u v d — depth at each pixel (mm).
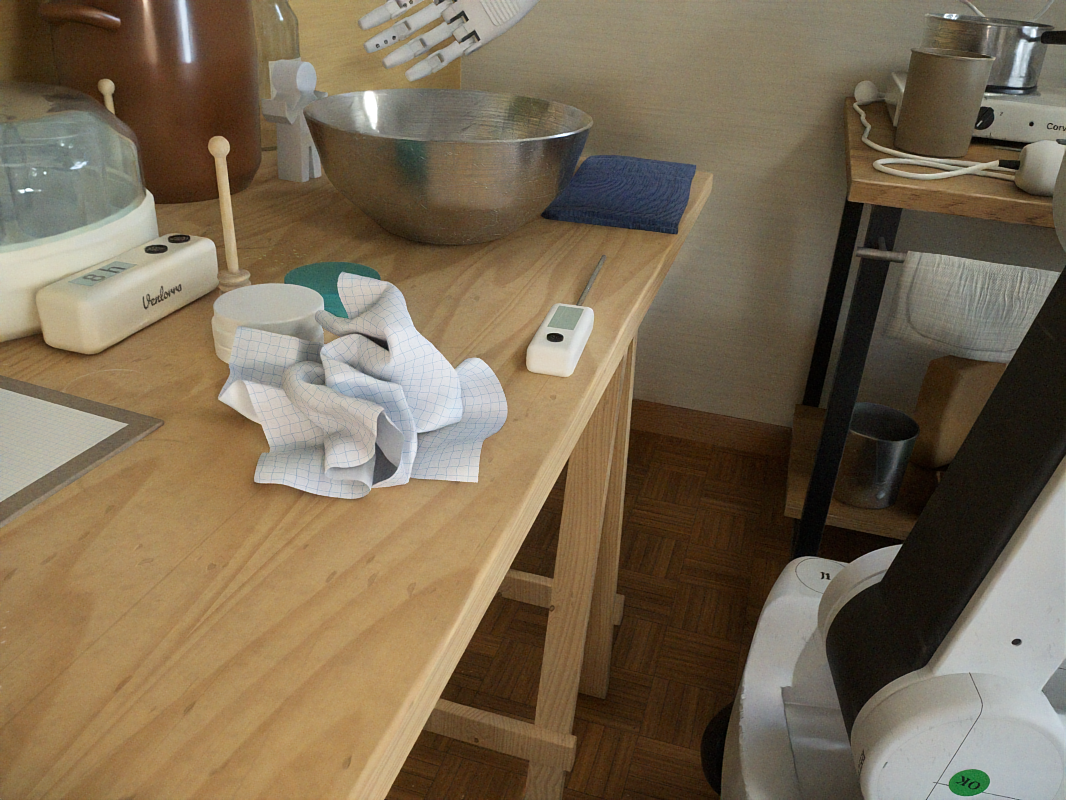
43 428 426
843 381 1152
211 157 770
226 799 255
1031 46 1246
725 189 1754
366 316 414
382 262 671
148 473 402
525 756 1003
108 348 515
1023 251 1639
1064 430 575
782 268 1788
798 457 1619
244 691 292
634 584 1543
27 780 256
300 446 426
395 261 674
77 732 272
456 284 637
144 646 307
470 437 438
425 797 1139
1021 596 619
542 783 1017
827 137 1657
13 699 282
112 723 276
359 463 392
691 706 1301
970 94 1110
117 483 394
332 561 354
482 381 458
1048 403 599
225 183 534
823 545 1671
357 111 775
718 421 1962
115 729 274
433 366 419
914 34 1541
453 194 642
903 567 731
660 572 1576
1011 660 645
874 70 1585
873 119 1390
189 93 735
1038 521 590
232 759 267
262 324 493
